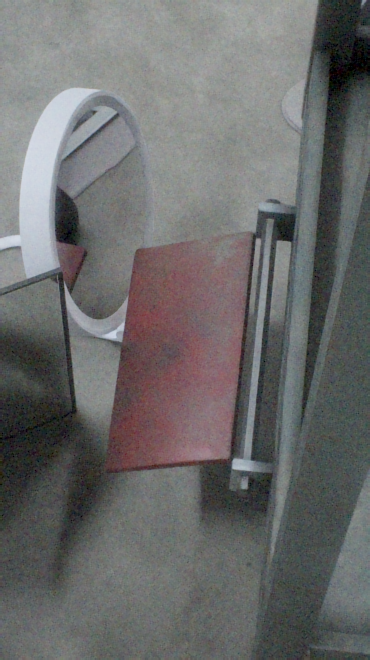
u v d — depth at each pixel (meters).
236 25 1.423
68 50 1.405
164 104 1.381
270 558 0.956
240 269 1.125
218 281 1.129
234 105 1.383
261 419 1.246
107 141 1.176
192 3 1.433
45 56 1.401
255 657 0.962
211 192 1.341
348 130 1.134
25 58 1.400
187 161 1.355
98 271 1.172
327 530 0.742
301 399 1.005
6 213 1.326
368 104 1.145
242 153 1.360
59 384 1.187
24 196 1.095
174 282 1.147
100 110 1.162
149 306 1.148
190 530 1.202
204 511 1.210
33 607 1.172
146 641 1.162
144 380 1.118
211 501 1.214
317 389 0.613
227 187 1.344
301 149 1.157
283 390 1.027
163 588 1.181
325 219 1.099
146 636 1.164
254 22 1.425
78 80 1.391
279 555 0.788
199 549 1.196
